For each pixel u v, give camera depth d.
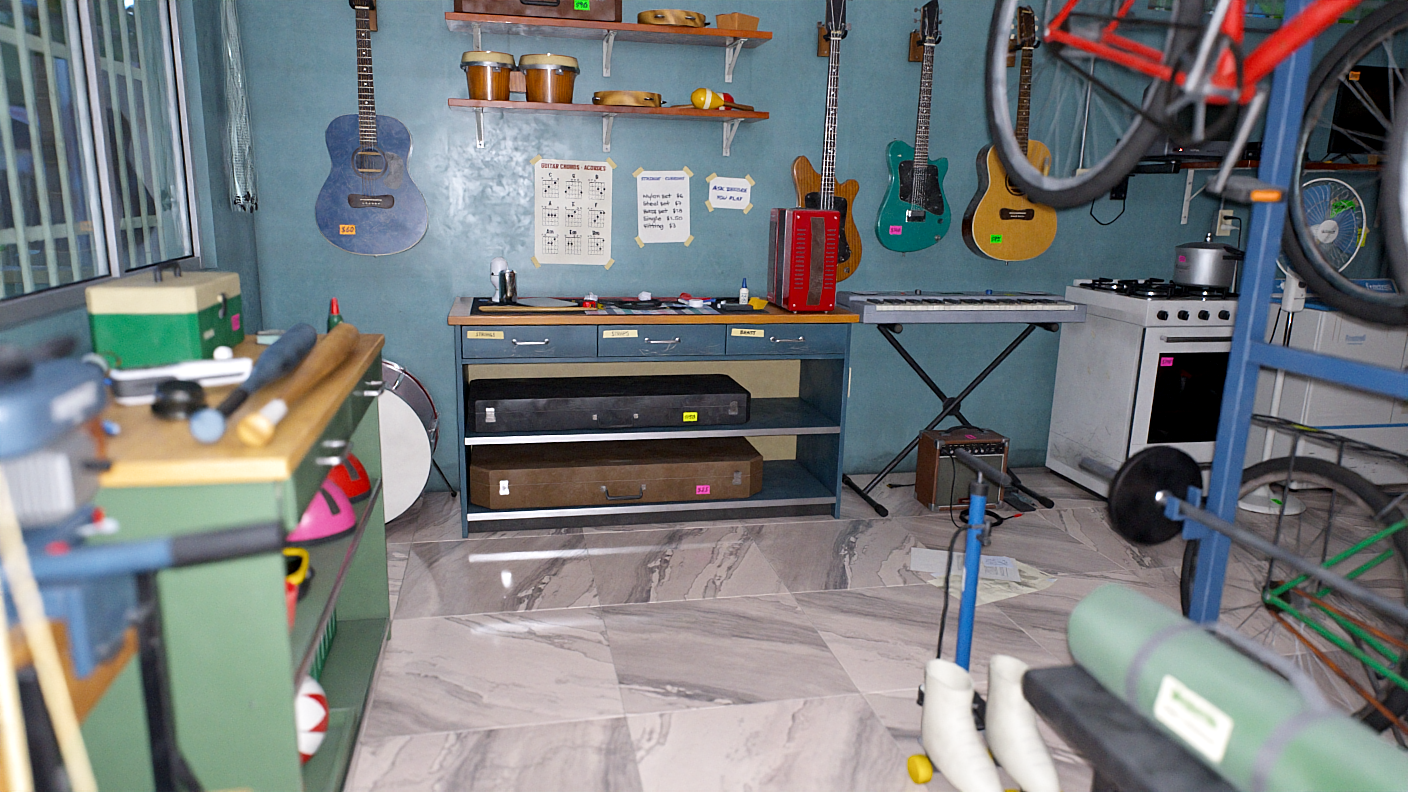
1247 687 1.258
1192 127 3.541
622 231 3.666
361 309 3.532
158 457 1.293
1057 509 3.730
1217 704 1.272
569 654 2.483
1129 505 1.949
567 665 2.426
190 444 1.359
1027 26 3.675
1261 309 1.800
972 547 2.194
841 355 3.406
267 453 1.324
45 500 1.011
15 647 0.966
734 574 3.024
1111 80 3.942
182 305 1.860
